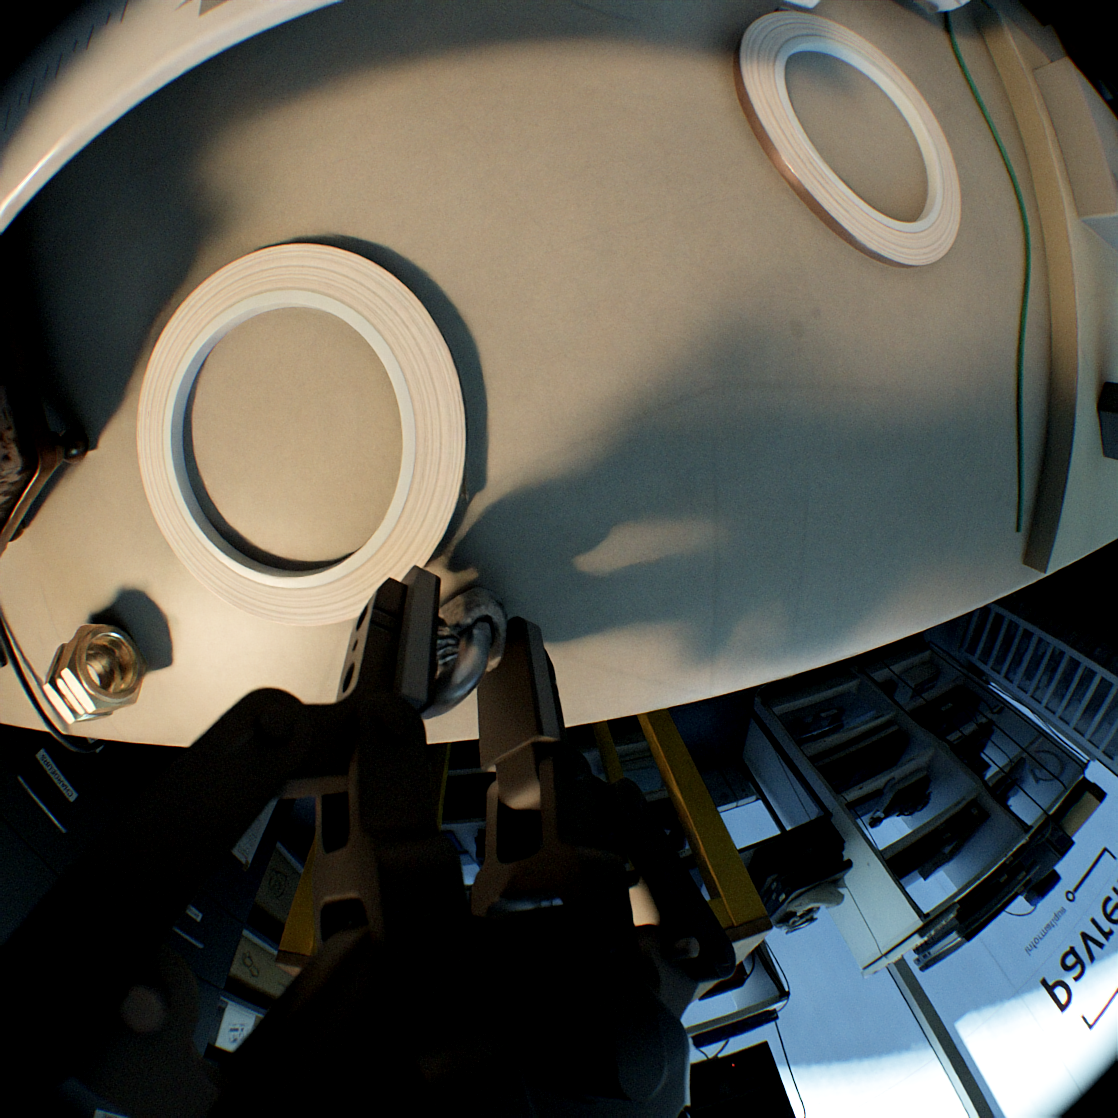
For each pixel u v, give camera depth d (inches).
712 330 3.78
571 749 3.28
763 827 51.28
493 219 3.14
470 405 3.84
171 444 3.26
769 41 2.06
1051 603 43.73
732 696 53.24
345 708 2.30
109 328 2.69
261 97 2.01
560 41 2.25
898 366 4.06
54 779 11.72
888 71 2.02
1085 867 18.33
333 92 2.21
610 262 3.43
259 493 3.84
